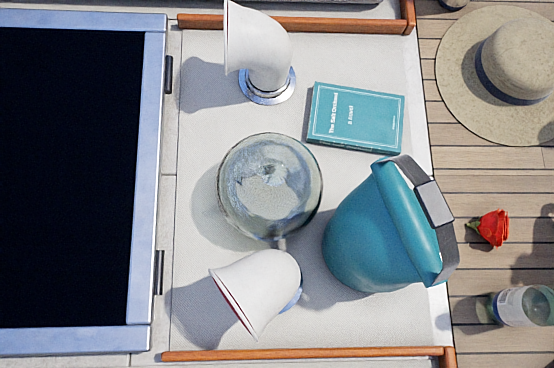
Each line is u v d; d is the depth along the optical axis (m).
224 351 0.849
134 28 0.994
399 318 0.921
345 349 0.864
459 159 1.024
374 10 1.116
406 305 0.929
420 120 1.050
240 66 0.887
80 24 0.987
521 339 0.926
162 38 0.992
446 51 1.090
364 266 0.772
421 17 1.120
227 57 0.850
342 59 1.073
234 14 0.840
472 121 1.044
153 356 0.874
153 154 0.920
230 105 1.022
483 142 1.040
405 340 0.910
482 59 1.039
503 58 0.991
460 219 0.986
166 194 0.962
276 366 0.880
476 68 1.059
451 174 1.013
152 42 0.988
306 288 0.924
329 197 0.979
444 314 0.934
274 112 1.024
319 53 1.073
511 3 1.149
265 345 0.889
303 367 0.883
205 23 1.049
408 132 1.034
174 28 1.070
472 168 1.021
